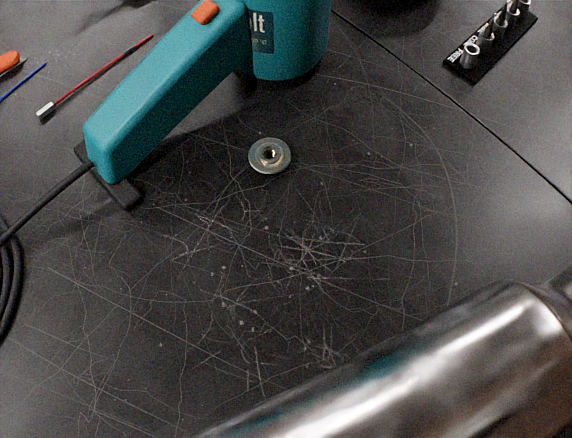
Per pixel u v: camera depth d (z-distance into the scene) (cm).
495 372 24.9
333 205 39.7
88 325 35.8
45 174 40.7
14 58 44.7
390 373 25.8
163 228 38.8
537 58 46.2
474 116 43.2
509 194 40.1
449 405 24.2
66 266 37.6
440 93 44.1
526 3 46.3
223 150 41.6
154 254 38.0
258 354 35.1
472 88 44.4
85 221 39.0
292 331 35.8
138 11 48.0
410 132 42.4
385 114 43.1
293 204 39.7
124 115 36.2
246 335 35.7
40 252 38.0
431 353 26.2
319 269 37.6
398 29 47.1
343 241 38.5
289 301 36.7
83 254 38.0
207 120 42.7
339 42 46.3
